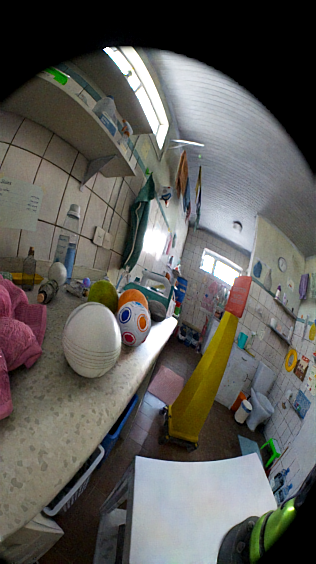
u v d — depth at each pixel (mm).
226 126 382
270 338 1431
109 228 749
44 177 302
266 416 1068
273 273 1262
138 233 919
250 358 1429
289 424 706
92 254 723
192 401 925
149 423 1186
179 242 2716
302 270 837
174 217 1826
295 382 850
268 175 481
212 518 133
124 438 961
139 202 837
